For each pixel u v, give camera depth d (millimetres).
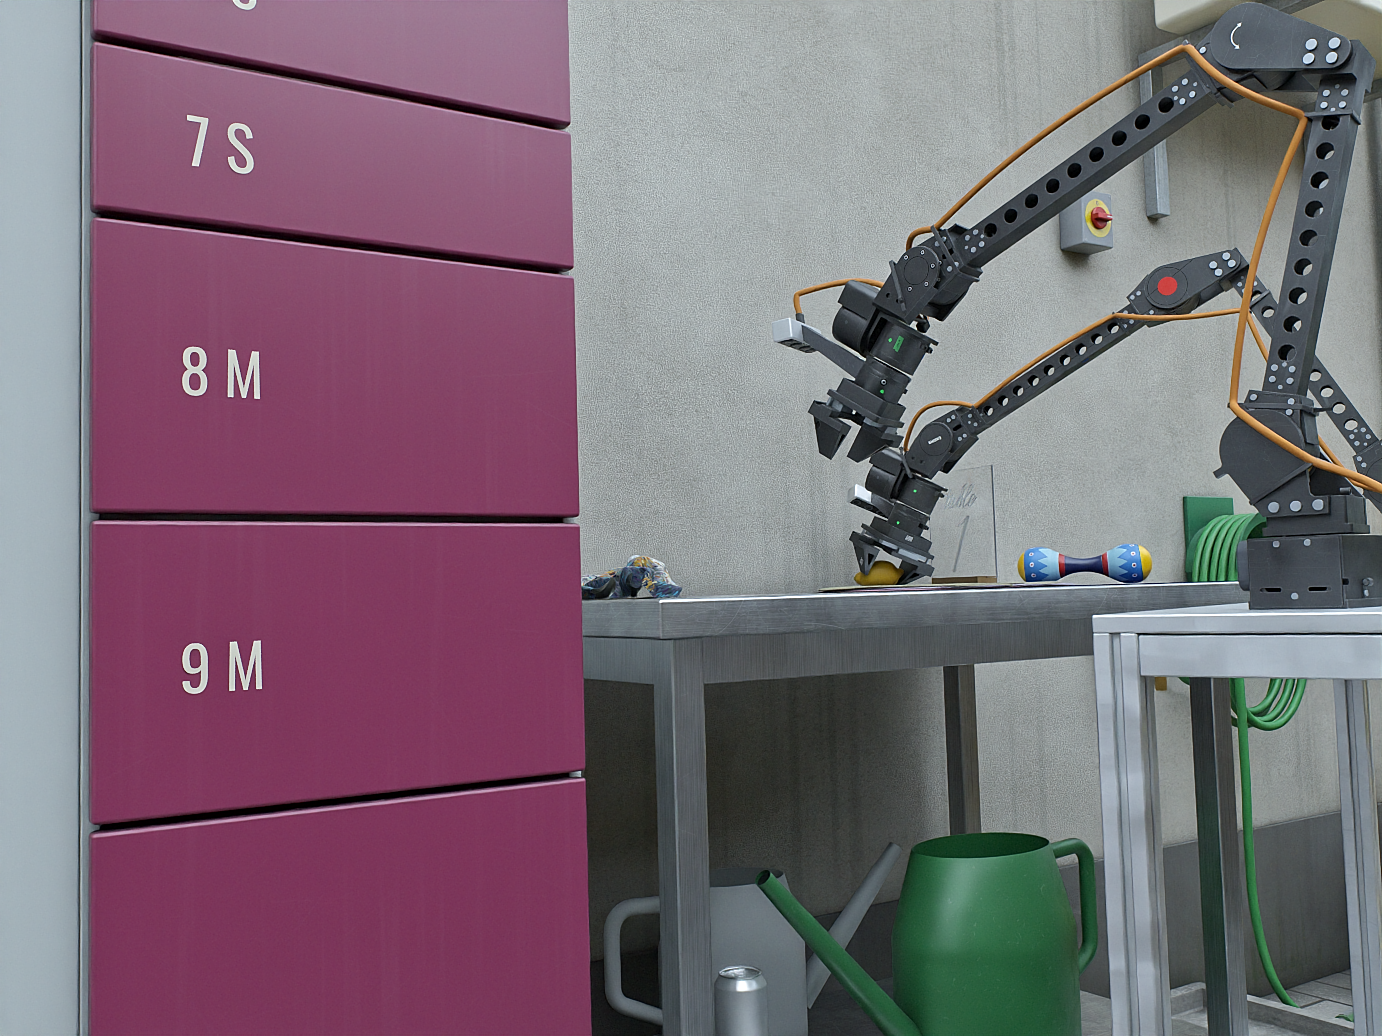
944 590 1516
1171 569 2730
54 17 1069
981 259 1462
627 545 2016
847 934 1914
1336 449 3097
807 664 1445
